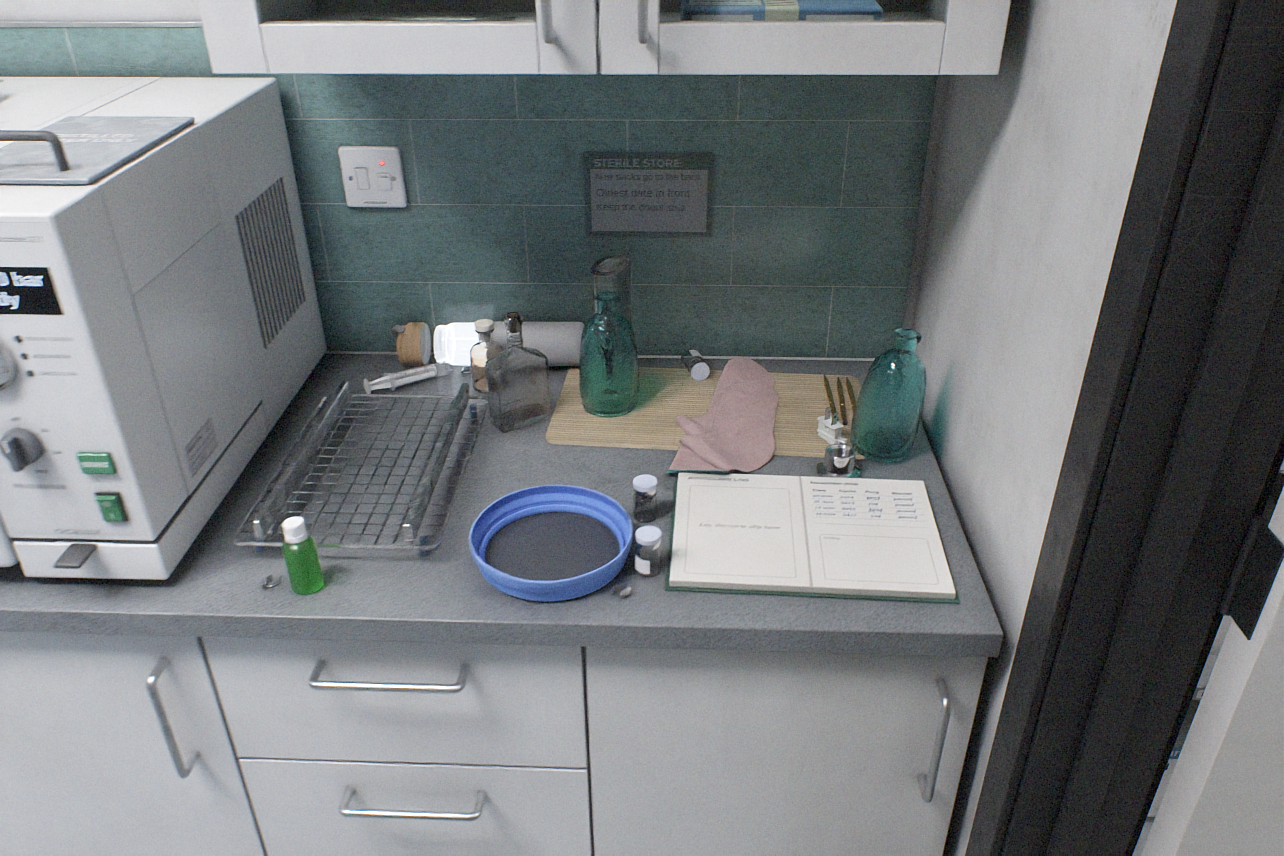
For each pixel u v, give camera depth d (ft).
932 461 4.245
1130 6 2.589
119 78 4.409
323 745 3.858
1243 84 2.156
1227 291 2.366
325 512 3.817
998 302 3.632
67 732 3.887
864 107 4.426
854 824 3.952
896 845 4.005
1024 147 3.381
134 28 4.395
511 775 3.897
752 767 3.812
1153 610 2.851
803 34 3.326
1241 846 3.154
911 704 3.607
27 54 4.473
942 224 4.438
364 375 4.956
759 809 3.932
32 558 3.508
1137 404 2.562
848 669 3.534
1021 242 3.395
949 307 4.298
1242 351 2.431
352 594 3.536
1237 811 3.071
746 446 4.315
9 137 3.078
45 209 2.882
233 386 4.028
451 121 4.540
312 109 4.541
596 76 4.410
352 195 4.708
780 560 3.618
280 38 3.409
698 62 3.387
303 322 4.760
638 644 3.431
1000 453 3.580
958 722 3.642
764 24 3.317
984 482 3.763
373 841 4.142
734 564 3.600
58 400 3.168
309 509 3.981
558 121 4.518
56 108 3.938
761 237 4.753
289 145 4.630
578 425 4.498
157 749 3.913
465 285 4.948
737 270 4.843
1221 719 2.916
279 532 3.709
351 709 3.750
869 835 3.981
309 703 3.744
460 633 3.442
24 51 4.467
